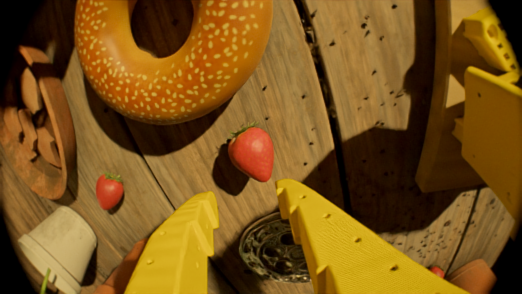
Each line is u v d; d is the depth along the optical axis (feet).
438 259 0.598
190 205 0.212
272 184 0.489
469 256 0.599
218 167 0.481
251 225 0.540
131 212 0.590
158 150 0.477
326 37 0.345
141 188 0.538
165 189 0.527
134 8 0.337
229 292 0.745
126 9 0.284
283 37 0.353
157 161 0.491
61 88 0.407
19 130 0.409
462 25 0.245
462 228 0.523
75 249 0.551
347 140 0.427
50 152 0.448
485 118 0.179
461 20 0.241
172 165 0.491
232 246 0.600
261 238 0.553
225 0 0.237
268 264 0.608
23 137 0.449
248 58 0.288
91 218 0.646
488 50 0.215
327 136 0.427
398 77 0.359
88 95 0.429
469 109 0.210
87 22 0.248
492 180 0.177
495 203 0.469
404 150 0.424
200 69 0.281
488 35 0.210
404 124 0.399
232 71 0.289
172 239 0.167
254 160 0.369
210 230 0.220
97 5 0.239
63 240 0.522
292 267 0.607
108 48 0.282
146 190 0.539
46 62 0.362
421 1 0.284
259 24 0.266
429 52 0.327
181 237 0.168
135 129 0.458
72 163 0.488
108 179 0.477
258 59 0.308
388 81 0.366
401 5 0.297
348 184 0.476
